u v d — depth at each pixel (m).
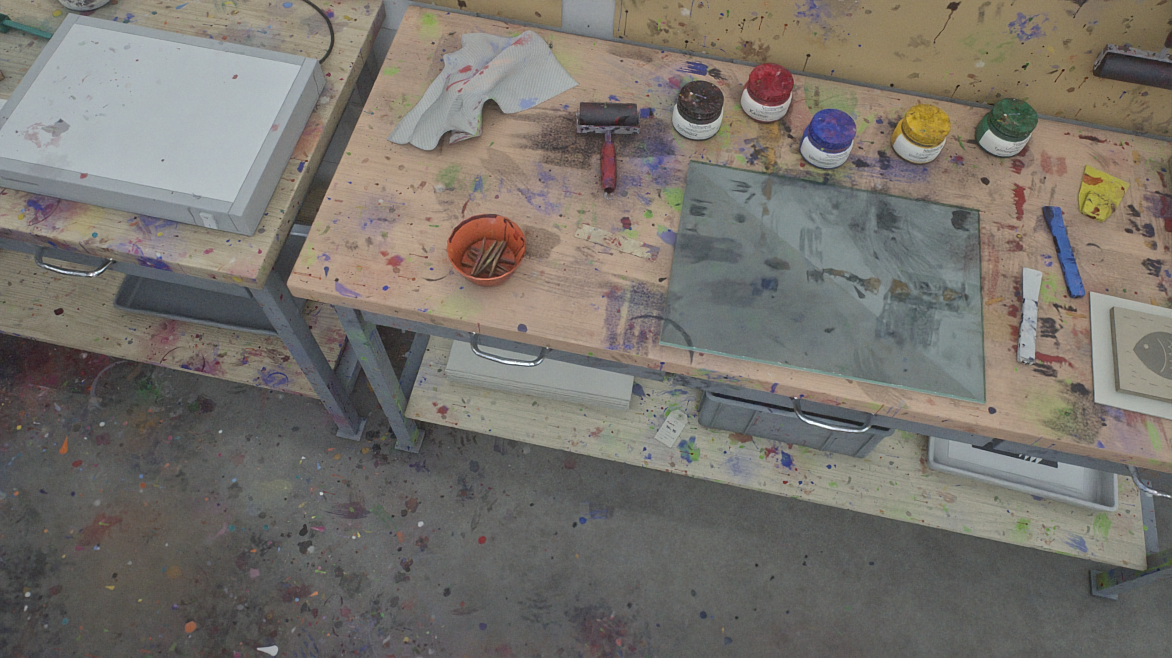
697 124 1.464
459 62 1.534
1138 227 1.455
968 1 1.389
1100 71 1.365
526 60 1.541
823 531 2.045
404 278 1.347
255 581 1.935
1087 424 1.279
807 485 1.881
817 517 2.060
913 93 1.588
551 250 1.383
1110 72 1.362
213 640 1.873
